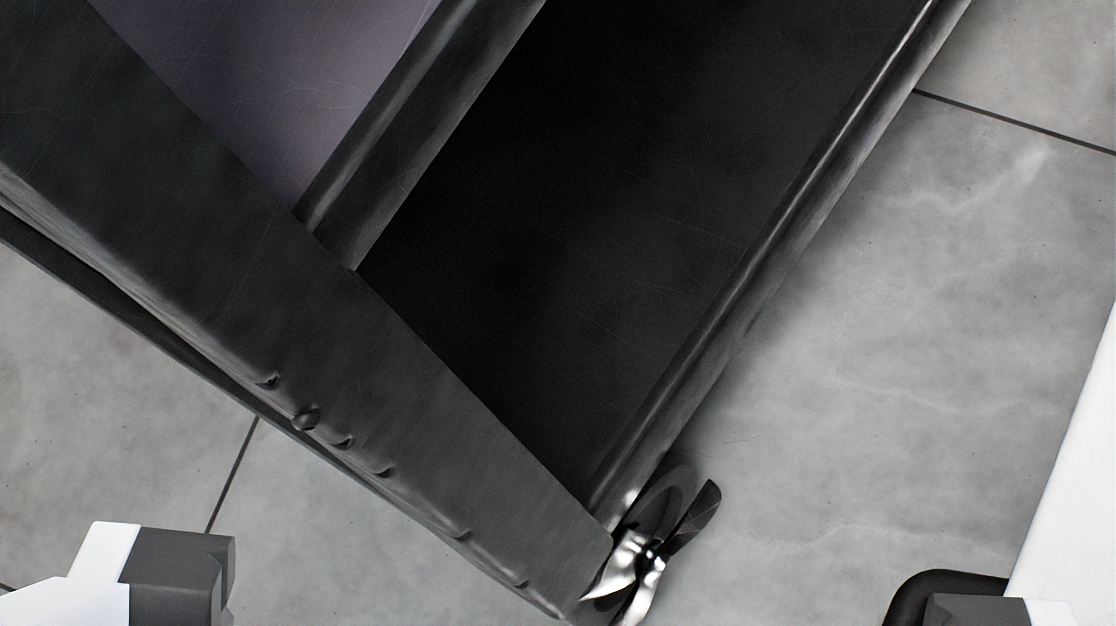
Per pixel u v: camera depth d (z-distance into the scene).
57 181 0.777
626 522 1.475
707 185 1.436
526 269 1.444
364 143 0.949
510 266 1.447
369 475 1.157
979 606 0.264
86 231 0.807
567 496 1.328
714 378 1.441
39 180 0.769
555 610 1.412
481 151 1.471
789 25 1.453
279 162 0.963
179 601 0.253
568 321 1.430
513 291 1.442
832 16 1.449
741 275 1.409
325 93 0.967
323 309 0.976
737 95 1.447
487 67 0.993
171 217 0.846
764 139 1.436
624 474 1.397
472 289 1.448
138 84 0.787
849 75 1.437
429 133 0.981
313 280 0.956
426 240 1.462
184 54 0.985
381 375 1.051
